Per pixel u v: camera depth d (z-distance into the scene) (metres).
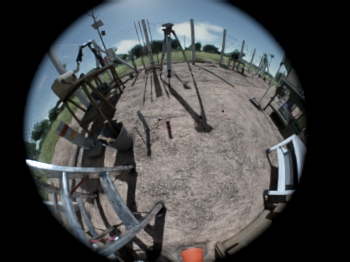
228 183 0.401
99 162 0.652
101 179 0.300
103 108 1.336
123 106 1.178
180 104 0.980
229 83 1.311
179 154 0.627
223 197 0.346
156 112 0.952
